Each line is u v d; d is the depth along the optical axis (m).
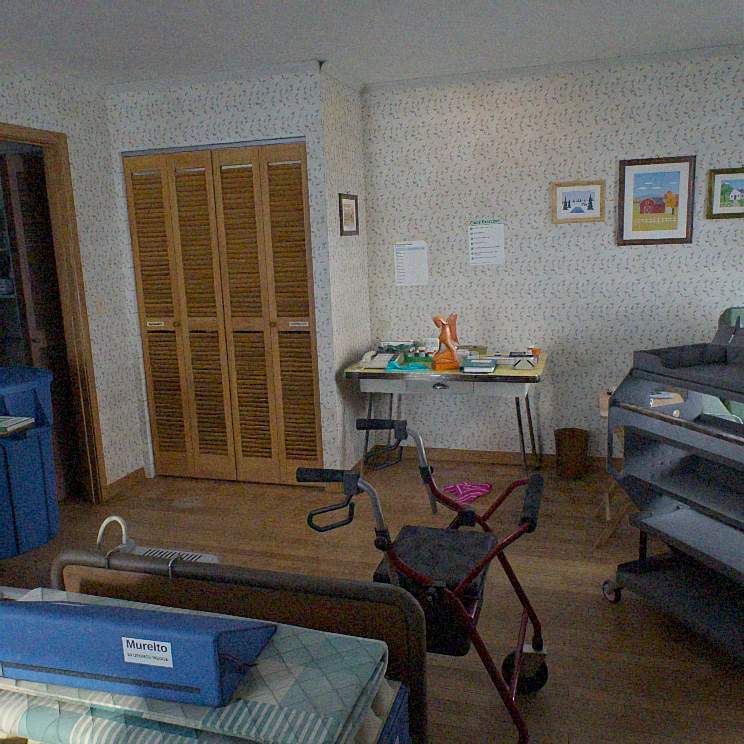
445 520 3.637
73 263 3.824
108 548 3.464
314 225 3.825
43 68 3.546
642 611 2.710
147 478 4.472
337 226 3.953
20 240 3.786
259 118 3.801
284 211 3.900
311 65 3.643
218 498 4.076
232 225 4.009
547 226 4.131
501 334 4.334
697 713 2.136
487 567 1.956
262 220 3.943
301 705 1.139
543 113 4.018
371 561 3.214
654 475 2.693
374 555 3.273
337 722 1.102
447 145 4.212
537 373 3.636
